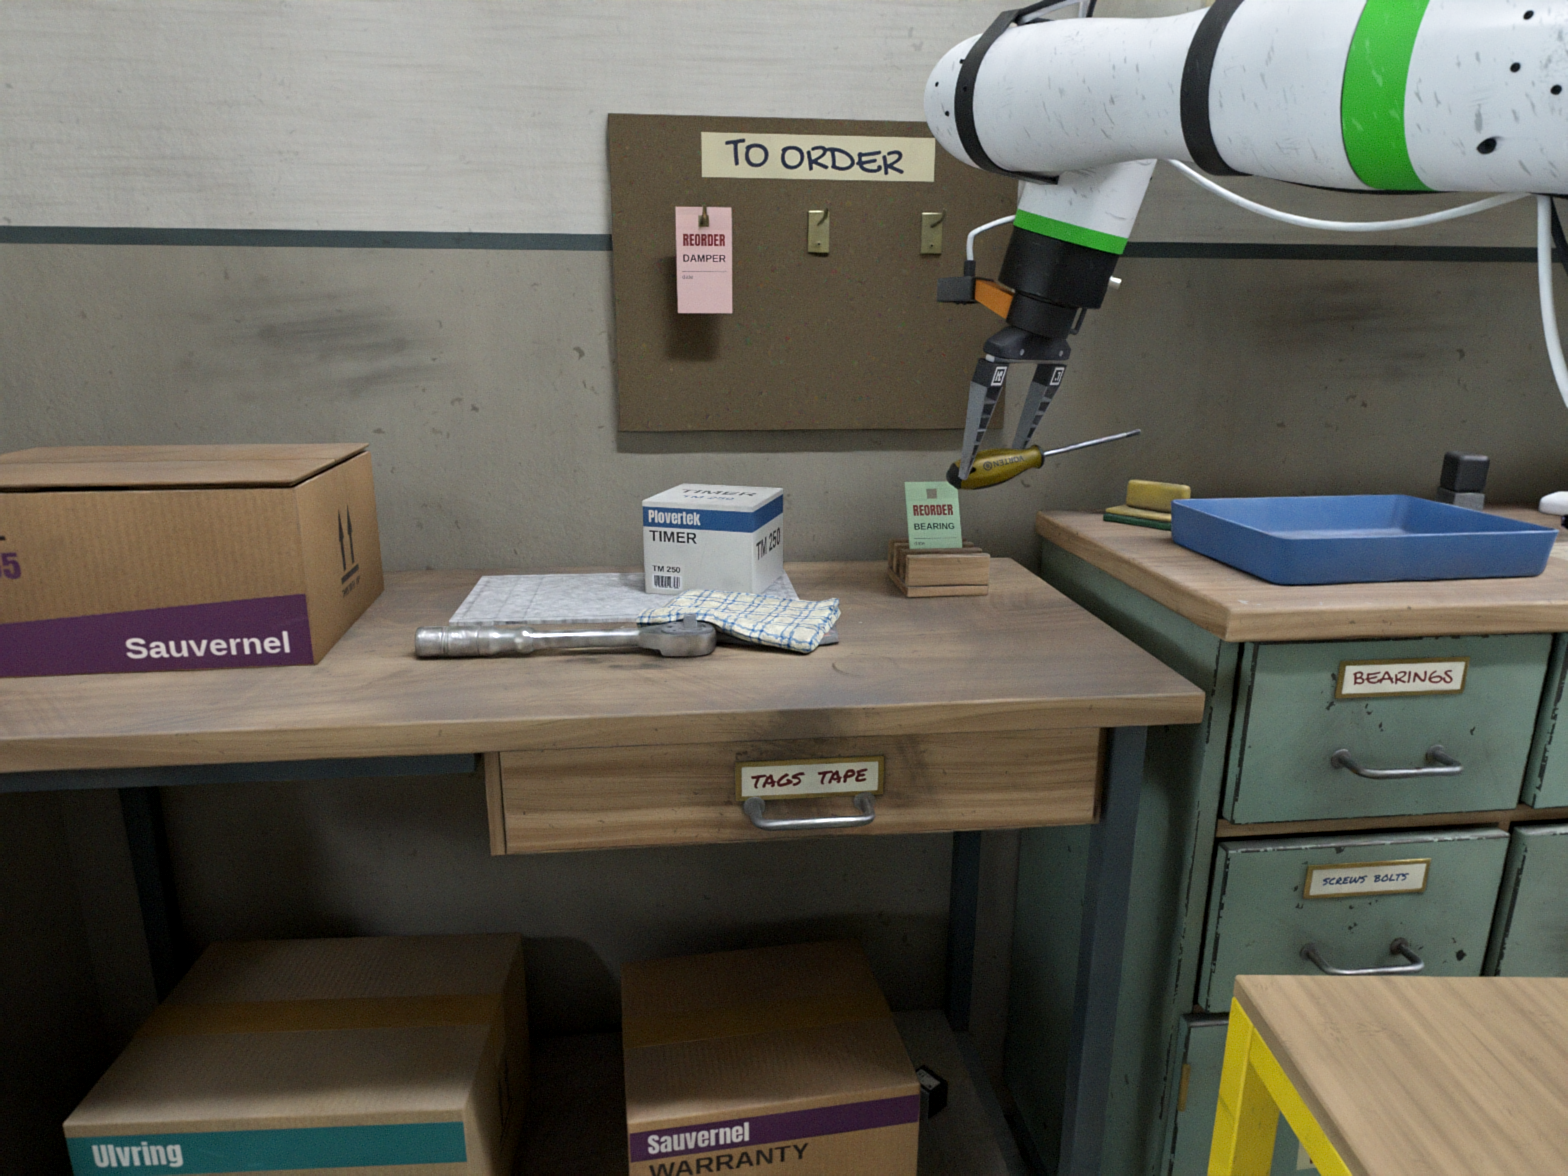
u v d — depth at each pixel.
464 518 1.184
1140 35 0.666
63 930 1.219
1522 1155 0.513
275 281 1.094
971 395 0.947
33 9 1.005
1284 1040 0.594
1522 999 0.631
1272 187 1.189
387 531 1.178
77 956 1.246
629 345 1.138
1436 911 0.935
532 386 1.153
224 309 1.096
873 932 1.395
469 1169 0.950
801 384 1.171
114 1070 0.975
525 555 1.203
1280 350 1.242
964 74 0.776
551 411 1.163
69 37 1.014
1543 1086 0.559
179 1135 0.920
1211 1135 0.975
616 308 1.126
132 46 1.022
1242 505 1.070
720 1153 1.008
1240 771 0.872
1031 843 1.326
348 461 0.971
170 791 1.230
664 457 1.191
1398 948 0.935
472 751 0.746
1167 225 1.187
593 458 1.182
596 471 1.187
